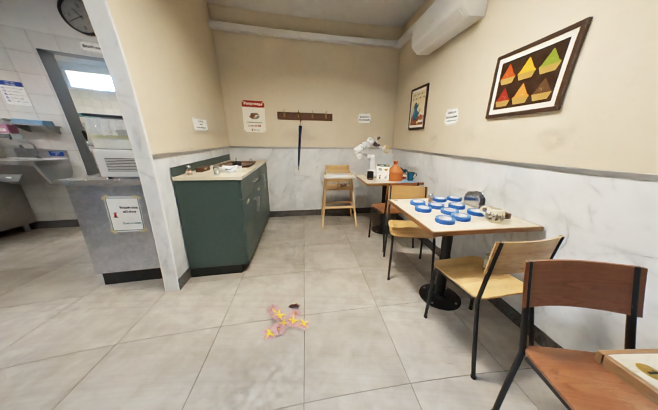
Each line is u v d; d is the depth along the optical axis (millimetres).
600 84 1196
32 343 1553
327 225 3379
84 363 1399
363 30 3214
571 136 1298
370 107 3504
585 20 1243
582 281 951
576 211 1285
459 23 1959
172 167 1851
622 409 796
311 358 1369
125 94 1545
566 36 1320
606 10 1196
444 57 2353
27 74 2820
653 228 1052
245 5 2861
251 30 2931
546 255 1182
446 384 1254
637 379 567
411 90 3052
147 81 1678
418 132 2896
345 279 2107
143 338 1524
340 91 3370
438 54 2452
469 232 1348
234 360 1362
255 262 2372
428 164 2687
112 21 1452
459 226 1398
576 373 882
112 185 1852
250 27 2922
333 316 1677
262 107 3250
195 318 1664
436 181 2537
